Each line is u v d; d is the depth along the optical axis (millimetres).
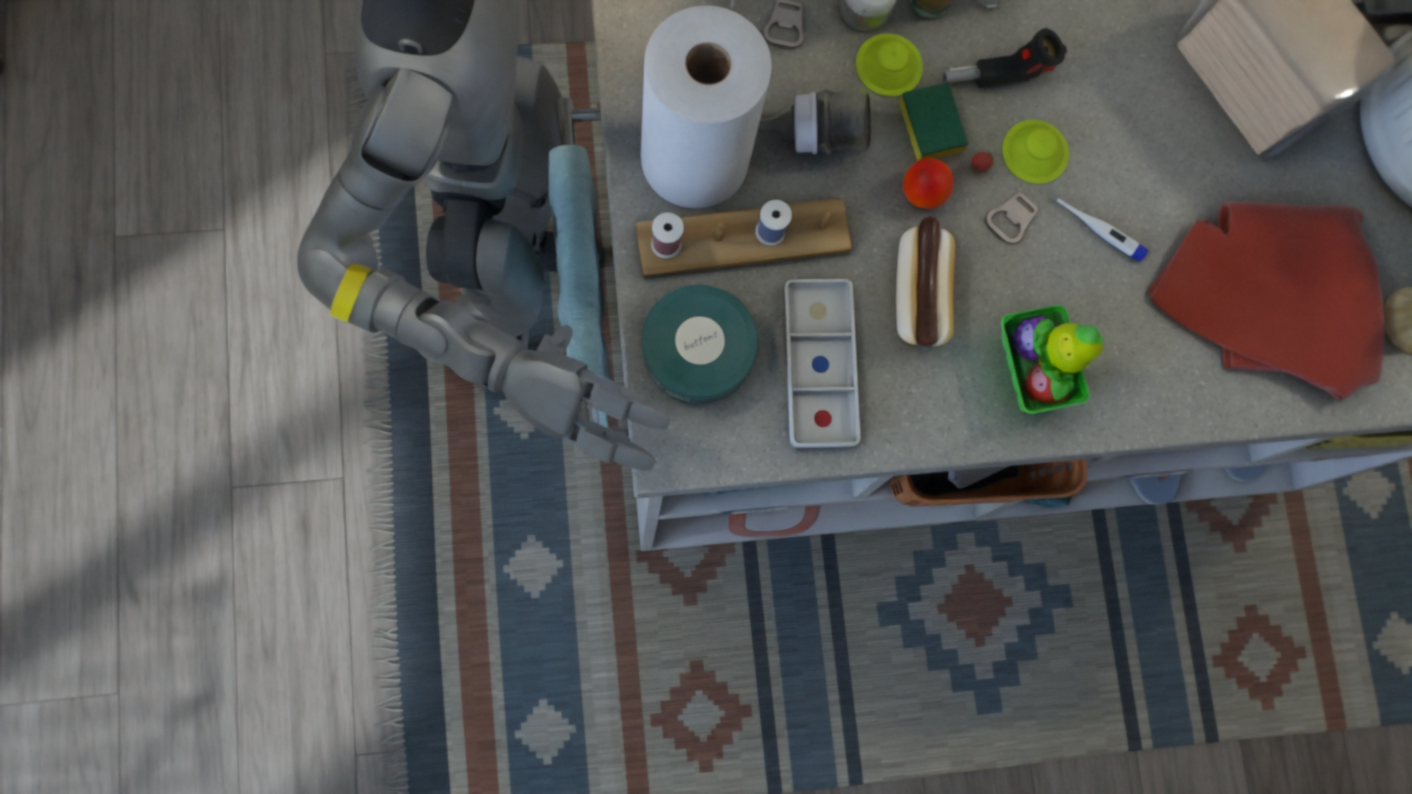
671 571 2300
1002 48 1549
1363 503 2422
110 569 2234
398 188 1293
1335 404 1489
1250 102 1506
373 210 1308
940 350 1467
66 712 2182
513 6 1359
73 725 2178
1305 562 2391
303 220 2384
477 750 2215
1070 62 1552
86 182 2368
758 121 1340
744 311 1412
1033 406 1426
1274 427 1478
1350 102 1569
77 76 2408
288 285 2358
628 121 1495
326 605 2249
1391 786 2323
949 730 2280
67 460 2266
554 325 2375
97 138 2387
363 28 1263
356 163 1272
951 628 2317
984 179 1513
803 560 2322
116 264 2342
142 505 2260
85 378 2297
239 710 2203
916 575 2332
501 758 2215
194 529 2258
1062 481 1696
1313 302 1488
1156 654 2335
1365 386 1496
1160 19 1573
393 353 2342
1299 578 2384
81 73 2409
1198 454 1858
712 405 1434
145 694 2197
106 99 2403
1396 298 1511
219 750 2188
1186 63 1563
